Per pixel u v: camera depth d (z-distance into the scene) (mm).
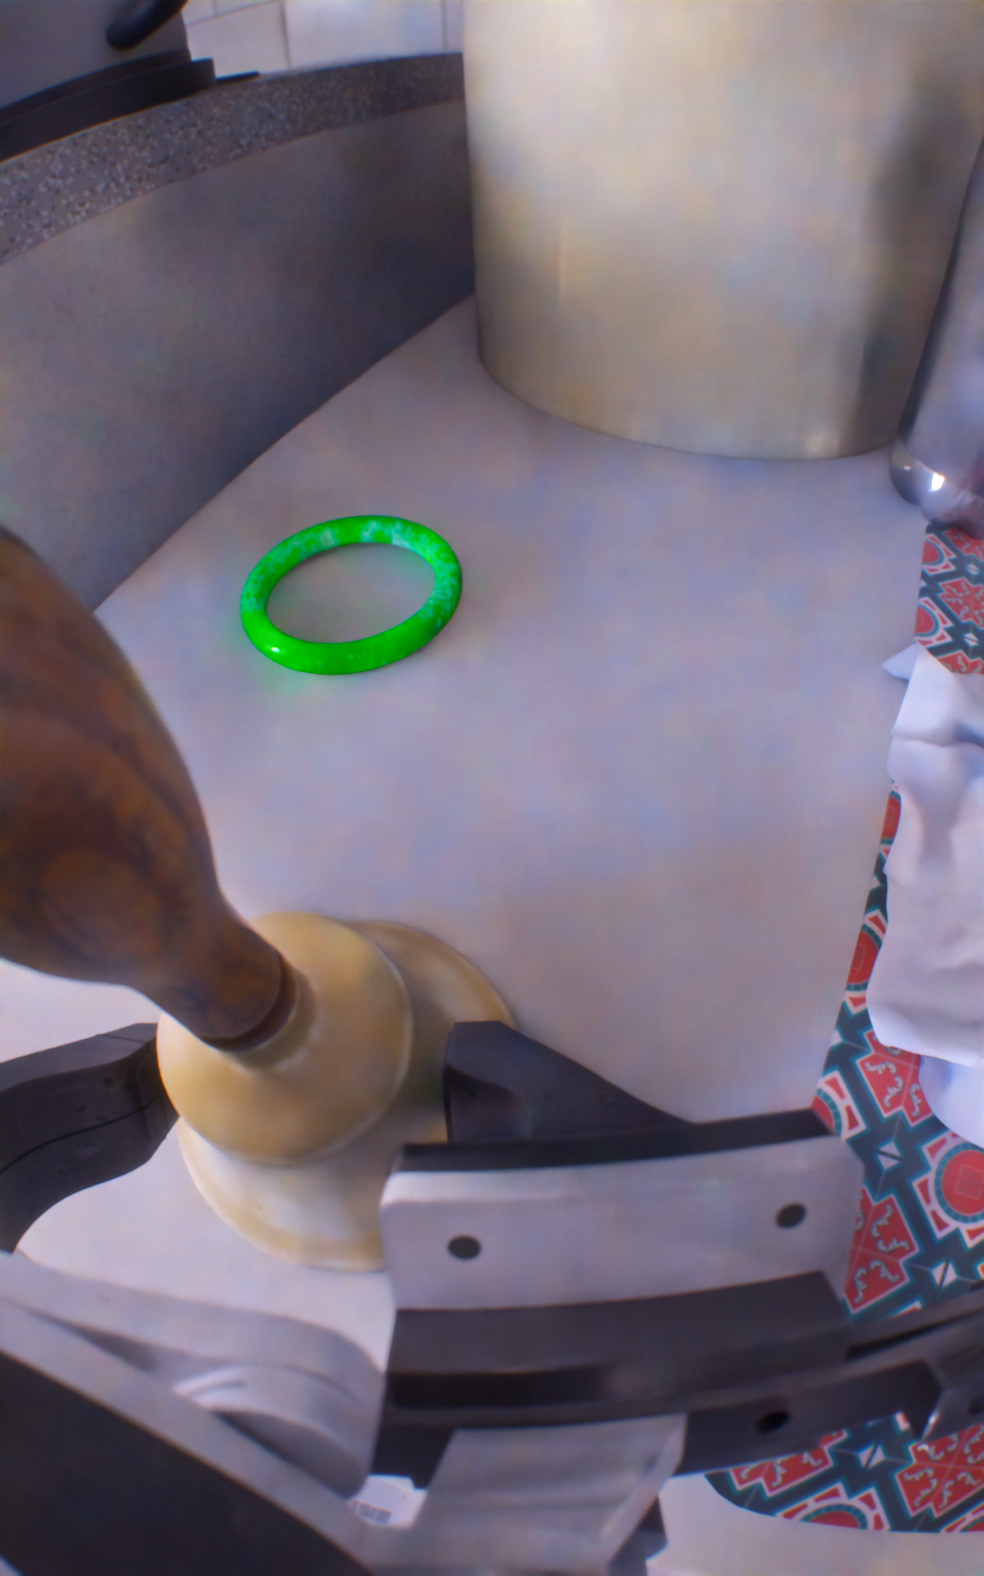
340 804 199
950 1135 141
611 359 274
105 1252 132
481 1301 57
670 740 209
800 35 144
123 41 199
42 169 187
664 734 210
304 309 371
